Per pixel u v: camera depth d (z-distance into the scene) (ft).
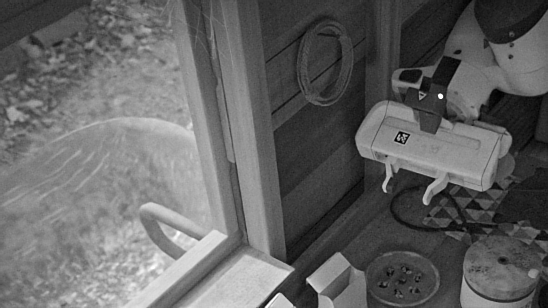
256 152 3.085
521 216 4.237
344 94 3.744
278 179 3.557
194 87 2.925
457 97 3.402
